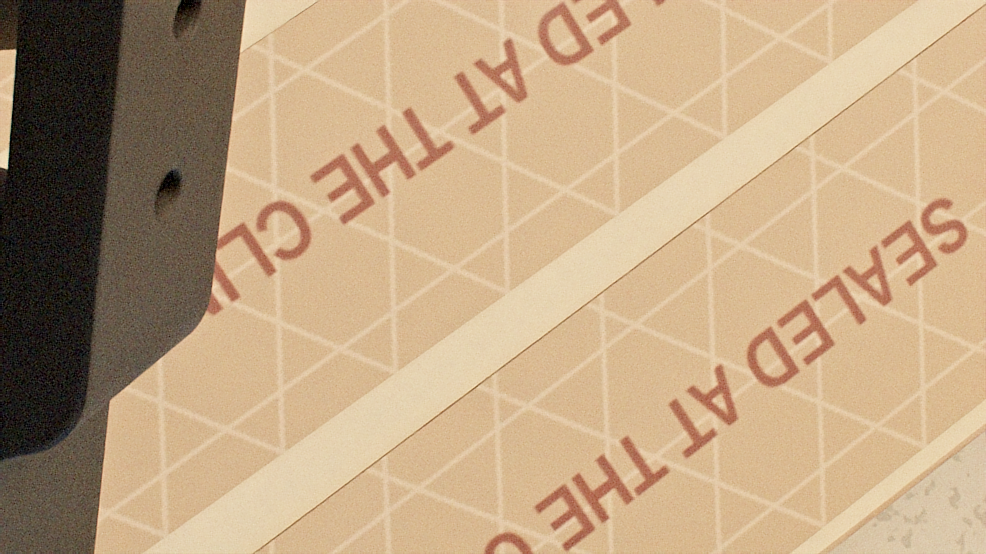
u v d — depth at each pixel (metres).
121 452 0.320
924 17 0.347
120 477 0.320
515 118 0.331
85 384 0.109
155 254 0.112
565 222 0.334
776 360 0.344
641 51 0.335
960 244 0.350
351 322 0.327
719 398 0.342
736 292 0.342
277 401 0.325
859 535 0.373
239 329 0.323
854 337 0.347
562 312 0.336
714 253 0.340
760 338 0.343
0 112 0.313
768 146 0.342
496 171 0.331
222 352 0.323
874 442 0.349
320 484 0.328
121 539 0.321
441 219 0.329
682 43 0.337
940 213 0.349
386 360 0.329
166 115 0.108
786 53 0.341
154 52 0.105
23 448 0.112
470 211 0.330
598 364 0.337
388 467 0.330
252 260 0.323
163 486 0.322
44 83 0.104
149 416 0.321
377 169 0.326
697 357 0.341
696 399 0.341
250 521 0.326
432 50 0.327
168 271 0.114
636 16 0.335
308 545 0.328
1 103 0.312
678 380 0.340
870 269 0.347
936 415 0.351
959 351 0.352
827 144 0.344
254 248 0.323
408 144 0.327
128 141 0.106
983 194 0.351
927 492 0.375
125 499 0.321
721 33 0.338
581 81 0.333
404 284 0.329
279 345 0.325
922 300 0.349
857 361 0.347
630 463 0.339
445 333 0.331
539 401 0.335
